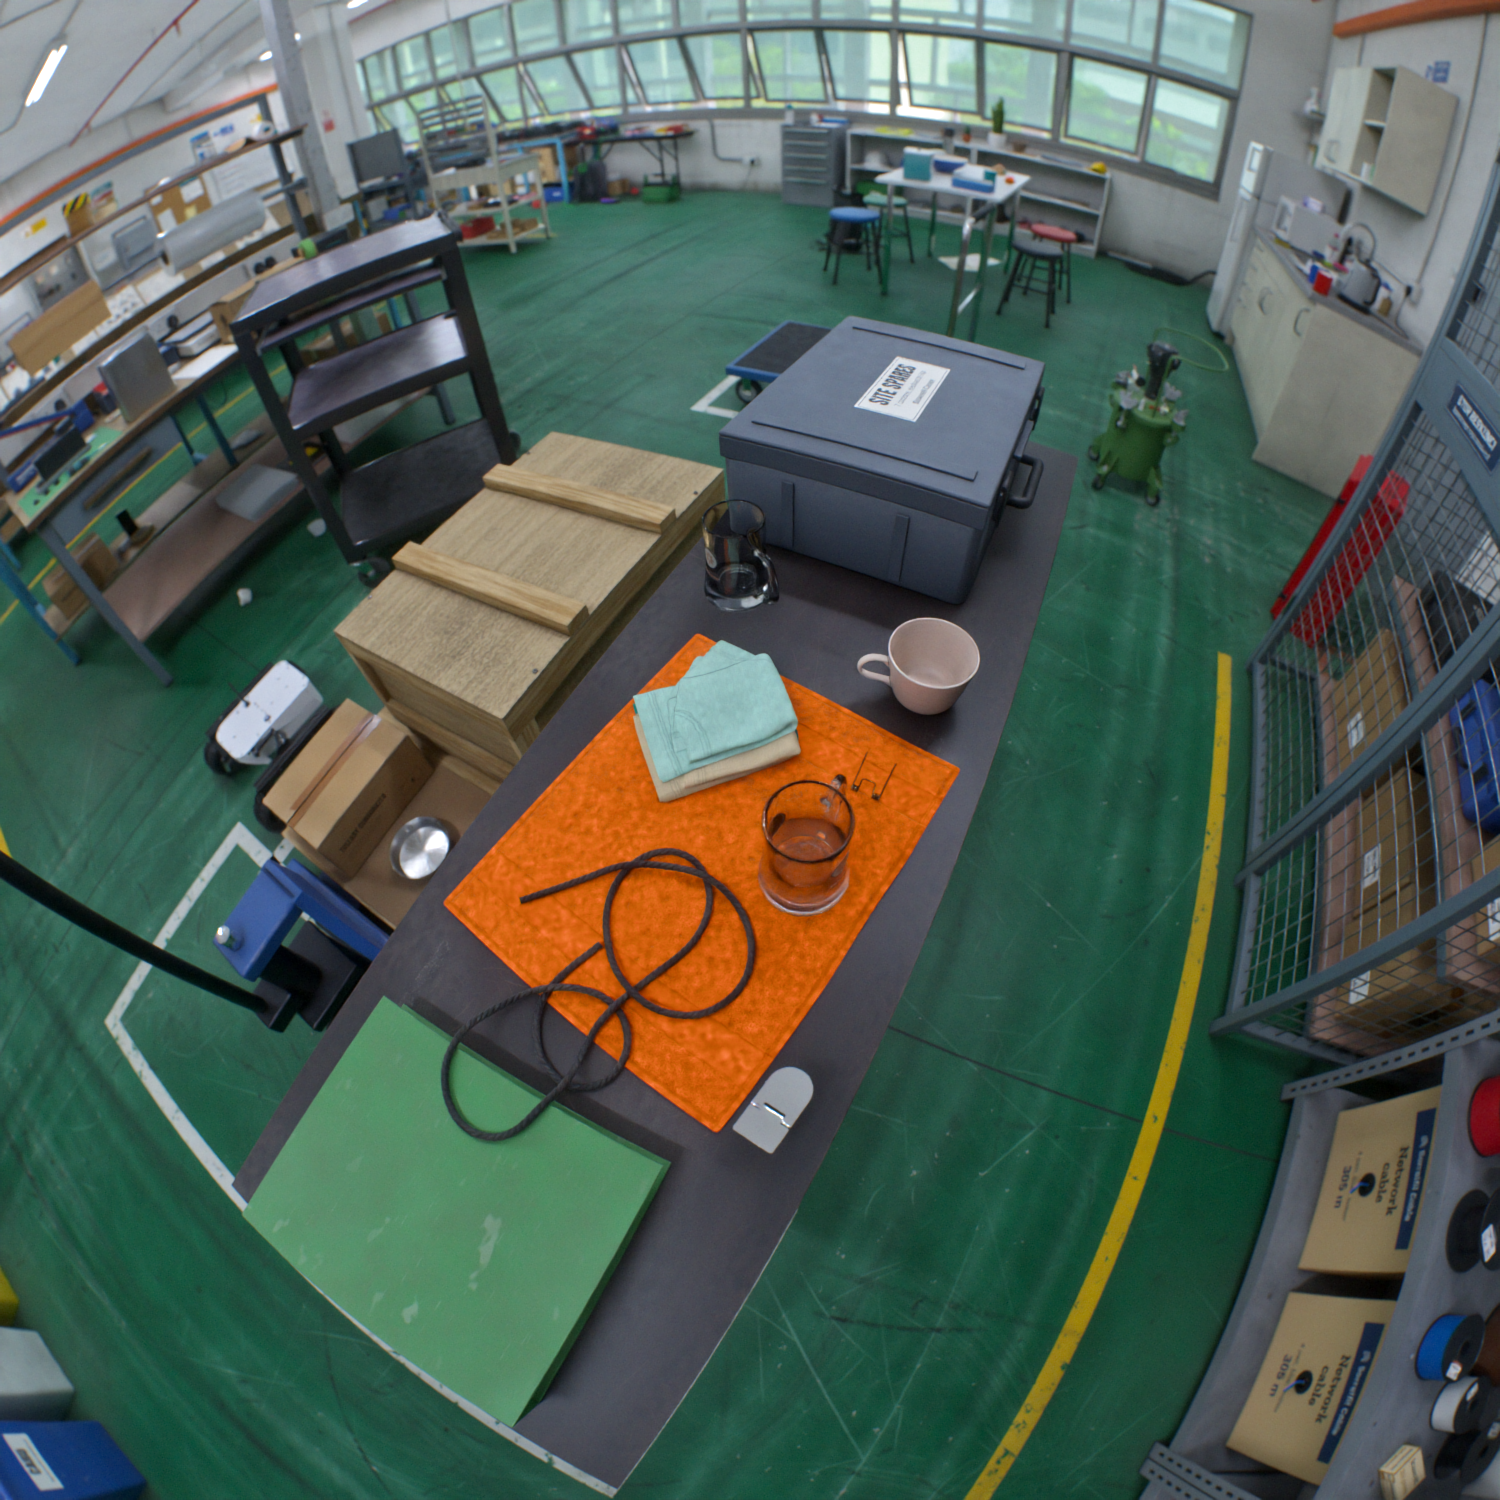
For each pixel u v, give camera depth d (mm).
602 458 1548
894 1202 1060
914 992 1310
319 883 1273
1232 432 2637
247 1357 755
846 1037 584
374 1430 711
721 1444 766
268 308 1277
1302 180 2286
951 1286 946
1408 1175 626
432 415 2847
